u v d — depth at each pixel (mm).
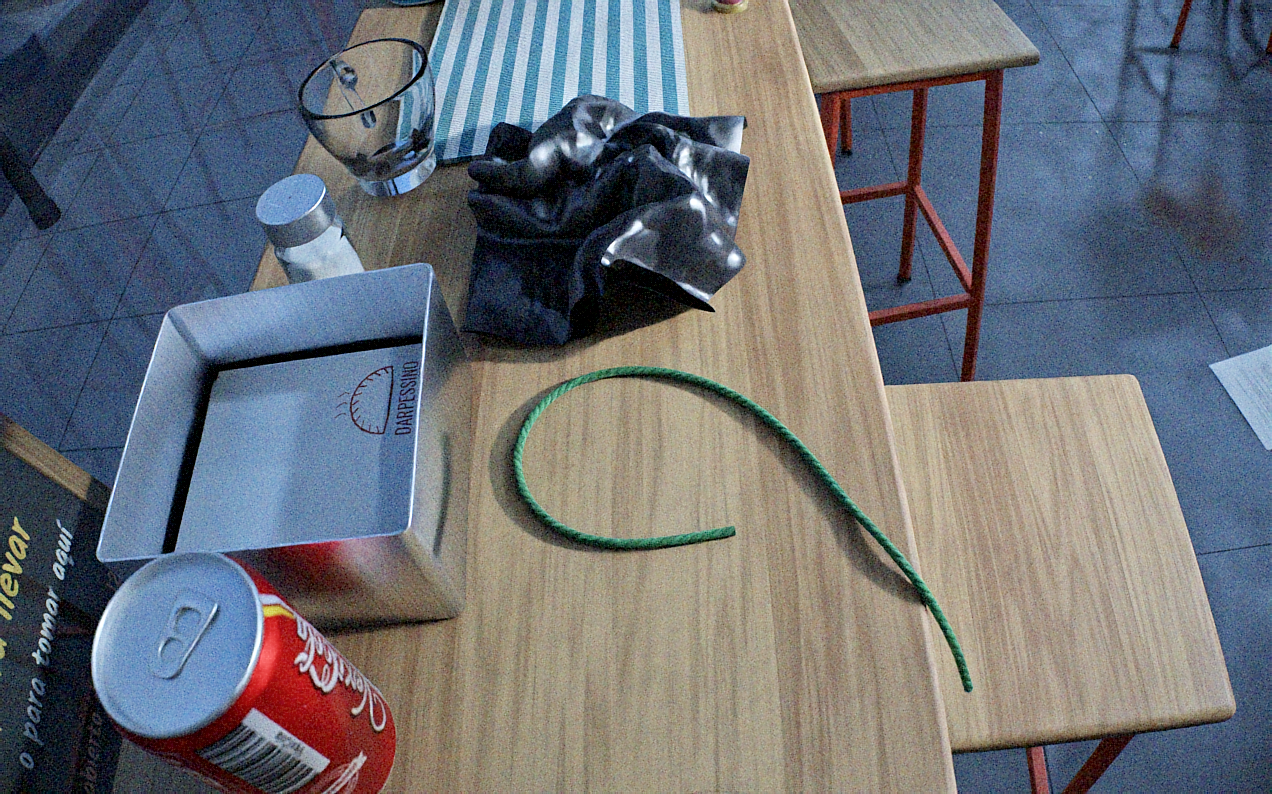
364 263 507
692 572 369
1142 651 596
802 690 333
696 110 559
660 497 393
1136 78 2209
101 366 1973
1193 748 1198
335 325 415
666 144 475
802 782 312
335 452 388
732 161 481
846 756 315
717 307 456
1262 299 1704
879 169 2061
